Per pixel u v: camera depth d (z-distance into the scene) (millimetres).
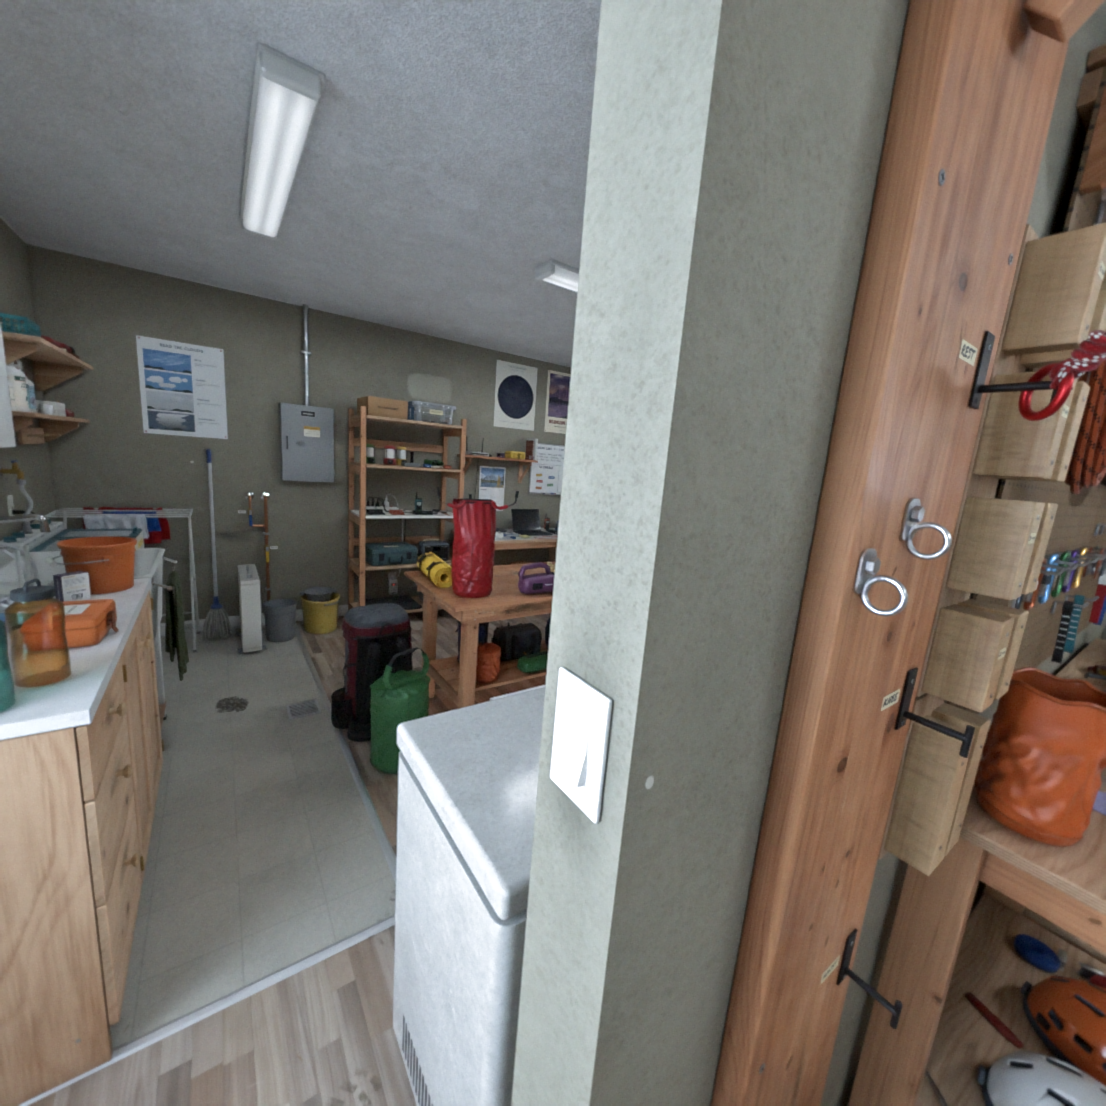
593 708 394
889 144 398
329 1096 1063
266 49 1217
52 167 1879
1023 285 595
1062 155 663
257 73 1287
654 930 437
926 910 850
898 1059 896
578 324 399
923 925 855
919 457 482
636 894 408
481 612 2275
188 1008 1206
